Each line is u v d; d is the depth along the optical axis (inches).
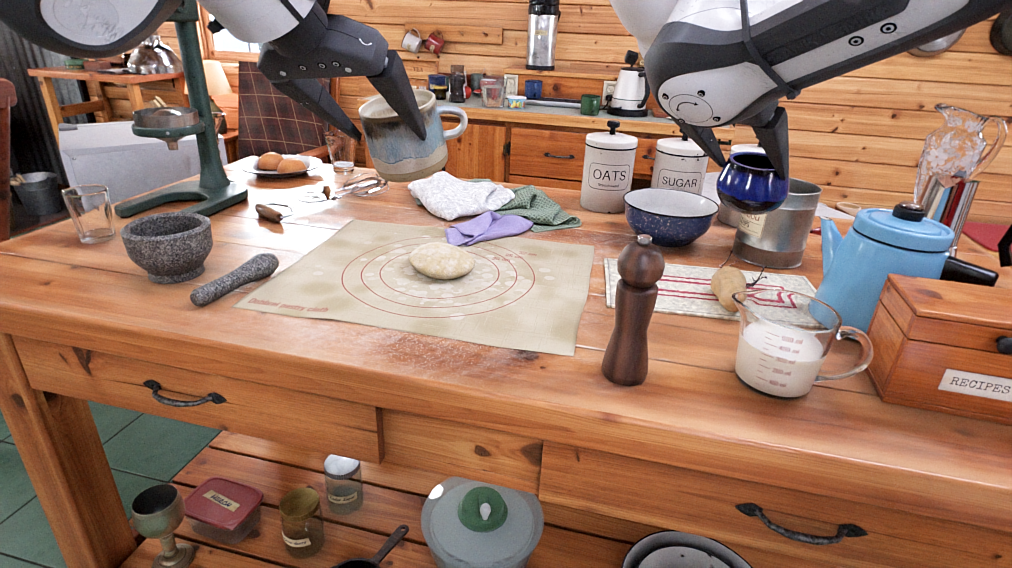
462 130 26.65
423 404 27.27
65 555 45.40
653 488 27.75
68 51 14.47
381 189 54.32
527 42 109.13
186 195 48.55
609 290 35.86
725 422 24.85
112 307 31.98
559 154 100.53
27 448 40.43
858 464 22.94
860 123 106.63
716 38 15.82
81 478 42.43
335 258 39.15
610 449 25.63
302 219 46.00
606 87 106.94
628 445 25.30
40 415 38.68
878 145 107.39
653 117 98.70
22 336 34.89
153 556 47.88
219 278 33.23
